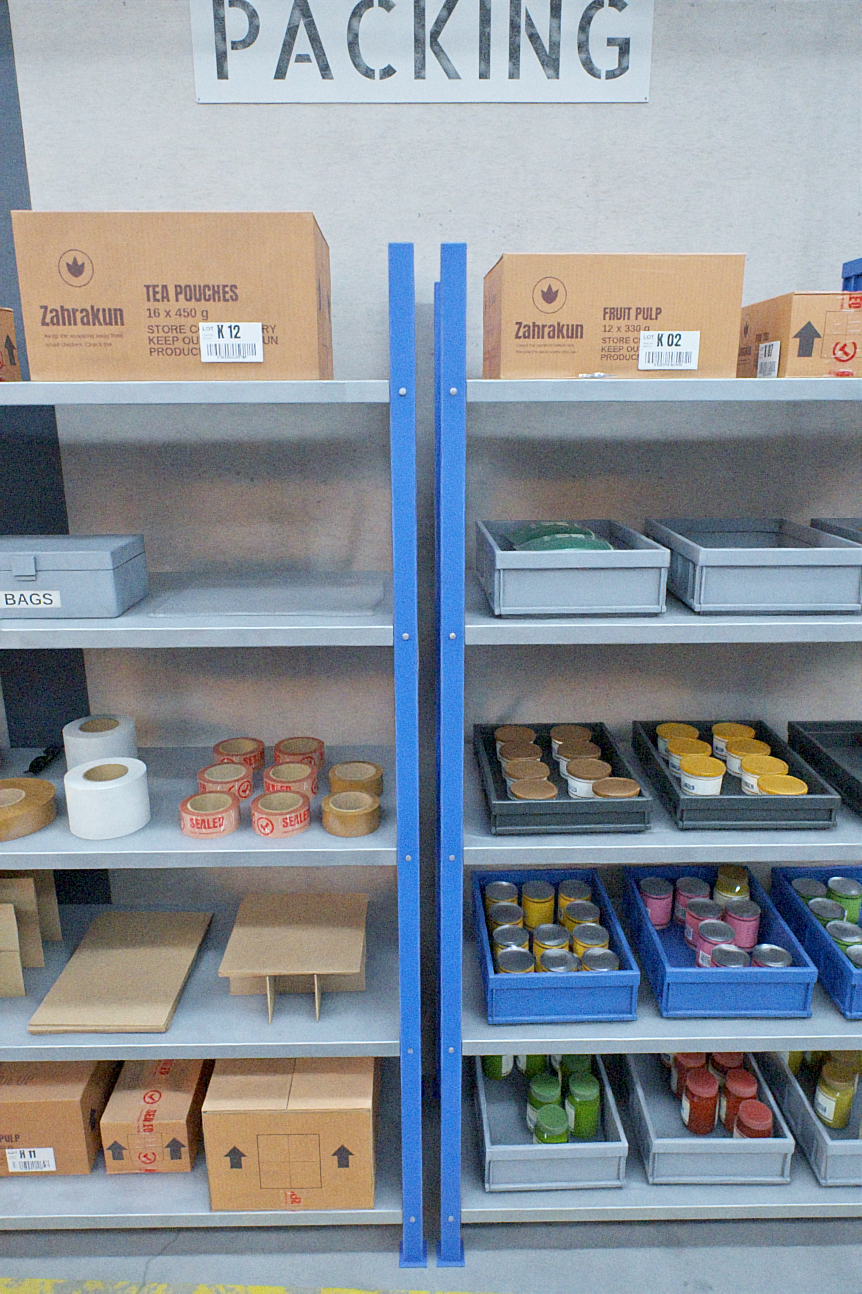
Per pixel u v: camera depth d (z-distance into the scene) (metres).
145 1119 1.869
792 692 2.073
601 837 1.621
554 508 1.949
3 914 1.780
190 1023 1.749
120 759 1.725
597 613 1.522
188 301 1.404
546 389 1.372
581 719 2.085
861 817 1.693
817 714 2.089
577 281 1.425
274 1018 1.762
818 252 1.813
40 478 1.914
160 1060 2.036
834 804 1.618
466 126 1.742
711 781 1.729
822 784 1.667
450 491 1.410
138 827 1.657
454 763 1.538
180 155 1.750
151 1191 1.856
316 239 1.427
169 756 1.998
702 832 1.638
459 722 1.518
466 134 1.746
